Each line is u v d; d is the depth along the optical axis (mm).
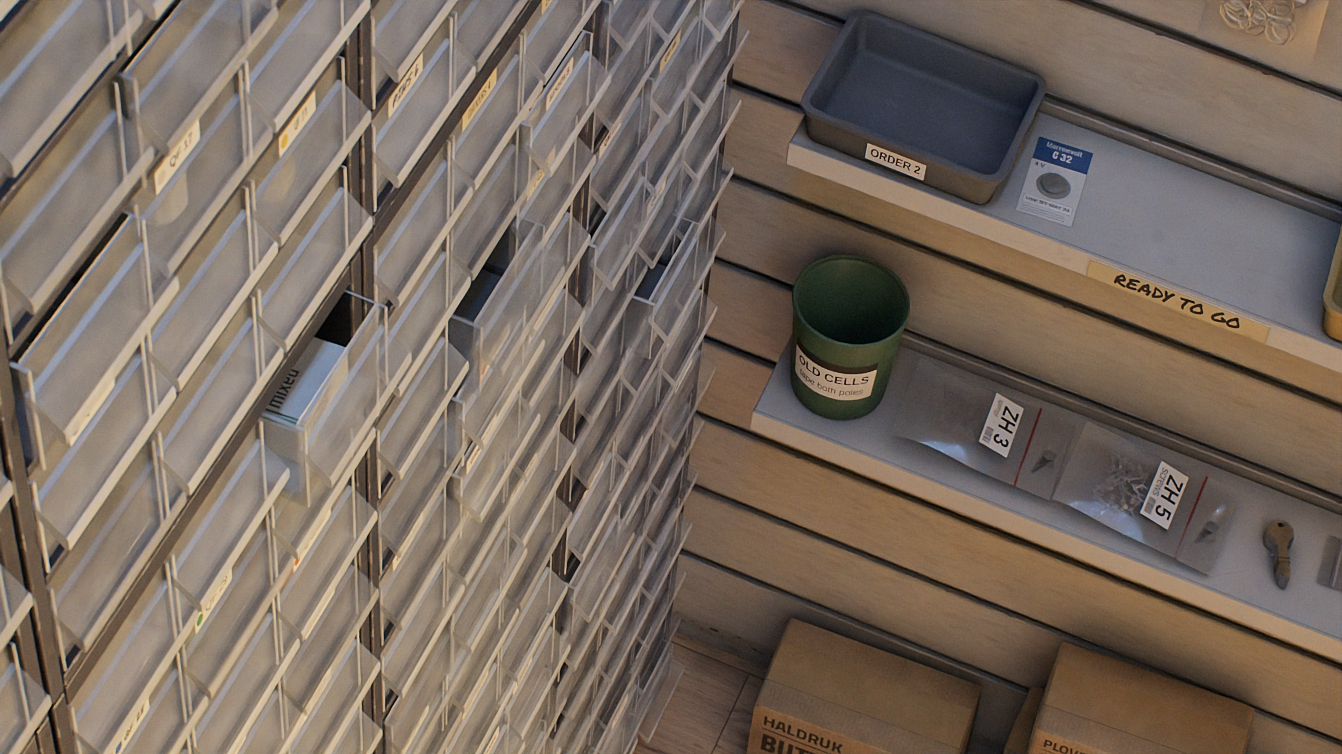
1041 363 2246
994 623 2496
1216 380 2171
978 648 2530
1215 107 1989
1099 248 1963
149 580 1180
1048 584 2427
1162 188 2013
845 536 2505
